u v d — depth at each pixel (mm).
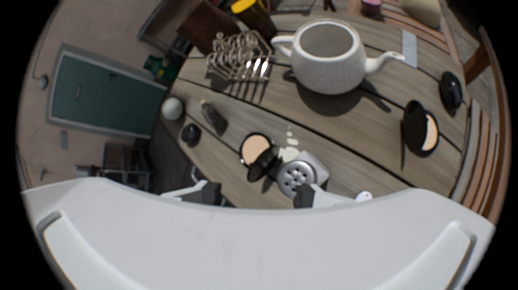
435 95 107
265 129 263
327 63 141
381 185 155
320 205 74
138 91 1537
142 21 988
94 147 1129
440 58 86
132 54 1171
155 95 1816
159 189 1608
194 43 259
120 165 1648
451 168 81
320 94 220
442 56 81
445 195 81
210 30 233
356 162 180
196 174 1172
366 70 148
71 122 652
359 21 185
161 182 1577
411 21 162
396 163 147
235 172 284
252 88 292
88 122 947
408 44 129
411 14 147
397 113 152
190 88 432
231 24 254
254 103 284
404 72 143
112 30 694
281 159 240
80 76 590
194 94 409
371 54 176
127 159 1752
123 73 1192
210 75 382
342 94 202
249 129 281
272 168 246
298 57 165
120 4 526
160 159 1650
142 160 1777
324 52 216
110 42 776
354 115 189
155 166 1742
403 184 135
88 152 1035
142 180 1537
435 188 98
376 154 166
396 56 100
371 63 139
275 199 234
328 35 189
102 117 1151
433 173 105
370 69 142
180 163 1337
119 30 787
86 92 777
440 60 88
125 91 1351
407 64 137
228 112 317
